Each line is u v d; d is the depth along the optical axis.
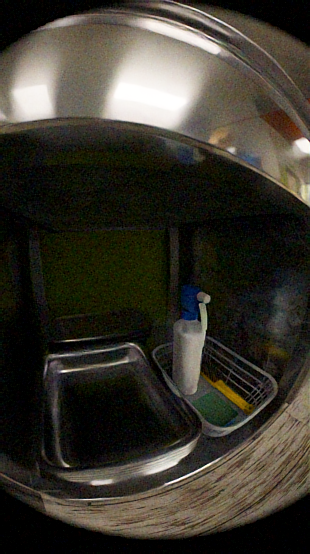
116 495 0.084
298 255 0.297
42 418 0.164
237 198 0.164
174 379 0.375
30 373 0.331
